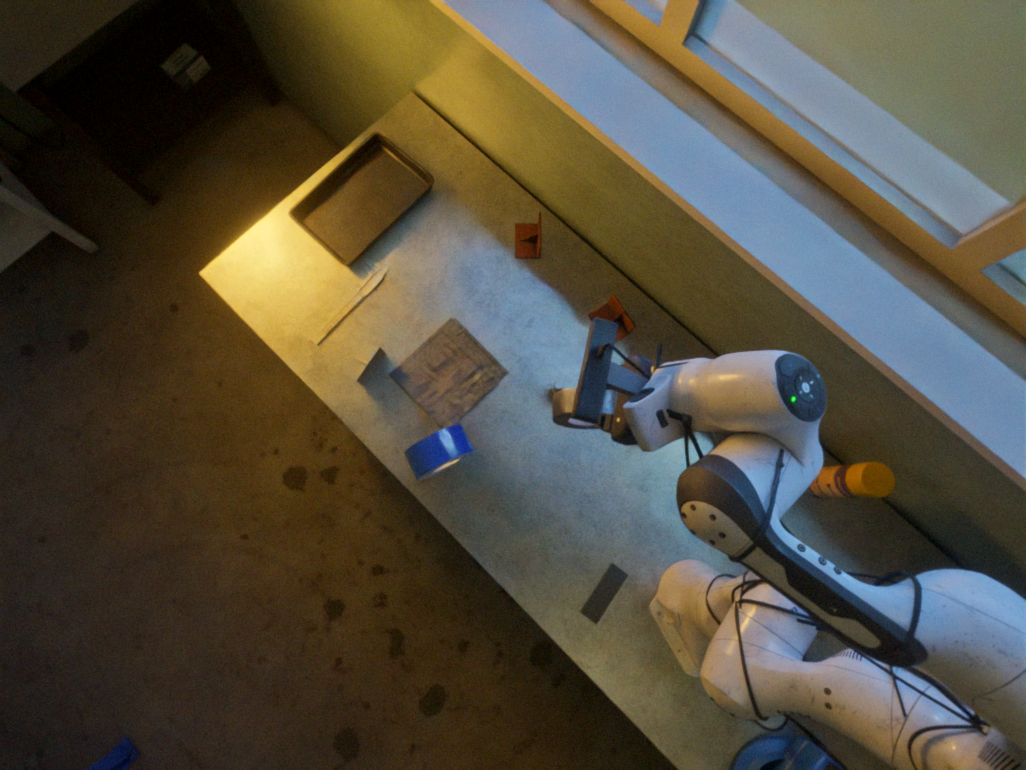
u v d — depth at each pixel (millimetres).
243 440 2145
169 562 2047
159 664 1970
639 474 1221
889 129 812
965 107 720
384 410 1256
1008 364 858
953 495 1023
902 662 514
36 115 2379
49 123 2439
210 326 2249
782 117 904
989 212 795
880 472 1019
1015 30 627
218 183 2393
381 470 2116
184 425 2160
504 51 991
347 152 1404
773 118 911
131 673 1964
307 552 2051
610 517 1201
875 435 1065
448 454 1104
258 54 2303
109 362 2219
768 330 1070
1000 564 1075
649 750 1899
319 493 2099
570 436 1240
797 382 552
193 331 2245
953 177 796
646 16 949
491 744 1907
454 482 1220
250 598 2017
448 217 1362
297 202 1335
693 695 1122
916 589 517
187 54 2250
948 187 811
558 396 862
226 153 2425
